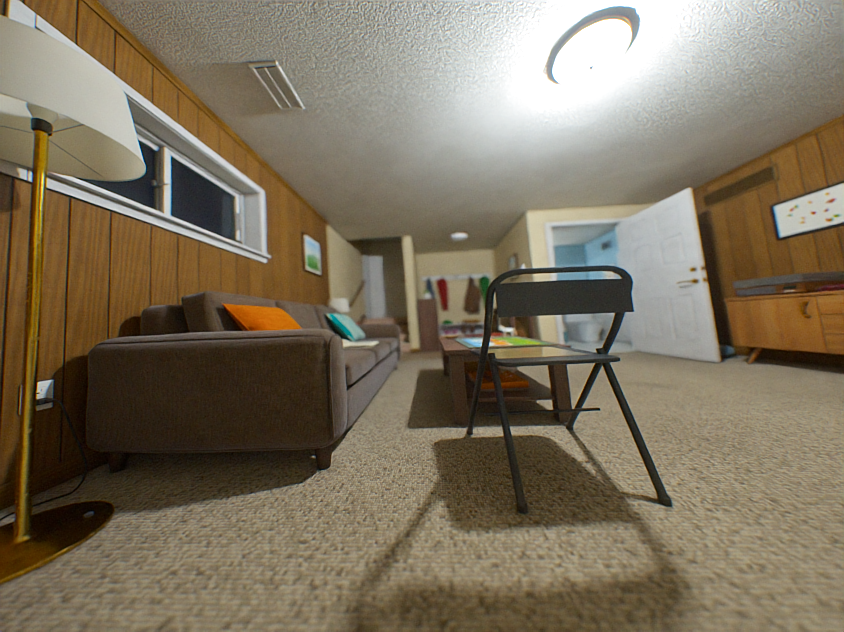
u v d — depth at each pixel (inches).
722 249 107.06
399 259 213.22
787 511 24.33
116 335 41.57
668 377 74.48
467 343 56.21
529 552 21.23
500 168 93.07
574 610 16.94
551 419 48.06
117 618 17.61
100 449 34.45
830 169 77.35
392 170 91.50
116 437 33.88
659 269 108.89
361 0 42.89
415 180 98.66
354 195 108.25
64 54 25.39
